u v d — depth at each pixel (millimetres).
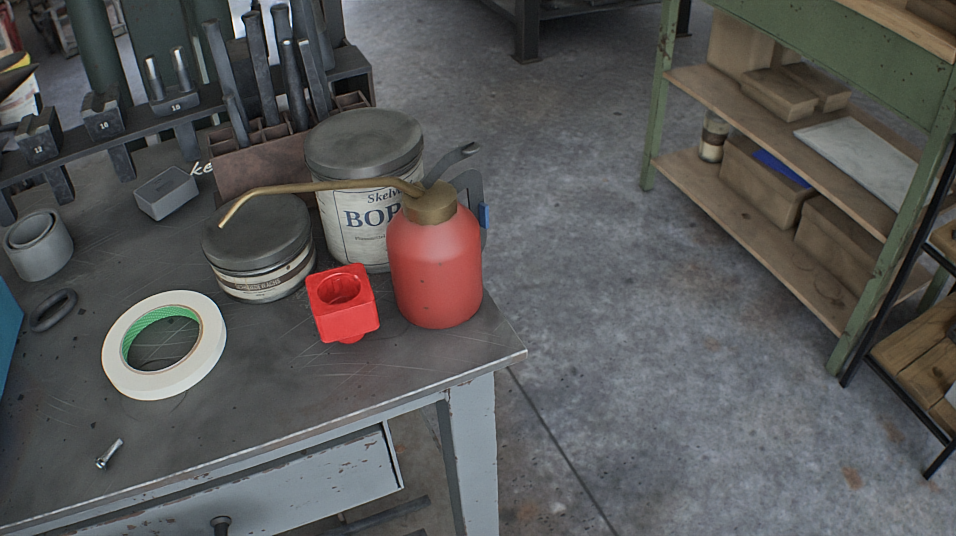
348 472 558
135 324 525
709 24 3262
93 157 2375
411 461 940
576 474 1361
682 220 1999
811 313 1696
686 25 3091
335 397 485
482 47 2972
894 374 1349
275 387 491
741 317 1692
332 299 516
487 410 587
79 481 416
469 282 515
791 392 1501
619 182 2148
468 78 2725
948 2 973
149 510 474
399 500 891
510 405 1499
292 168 631
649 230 1963
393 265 505
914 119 1093
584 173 2186
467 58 2880
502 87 2658
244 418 469
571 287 1784
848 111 1675
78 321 541
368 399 484
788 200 1692
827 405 1466
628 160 2246
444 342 526
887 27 1069
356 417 478
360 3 3508
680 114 2498
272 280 545
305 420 469
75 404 470
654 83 1865
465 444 609
